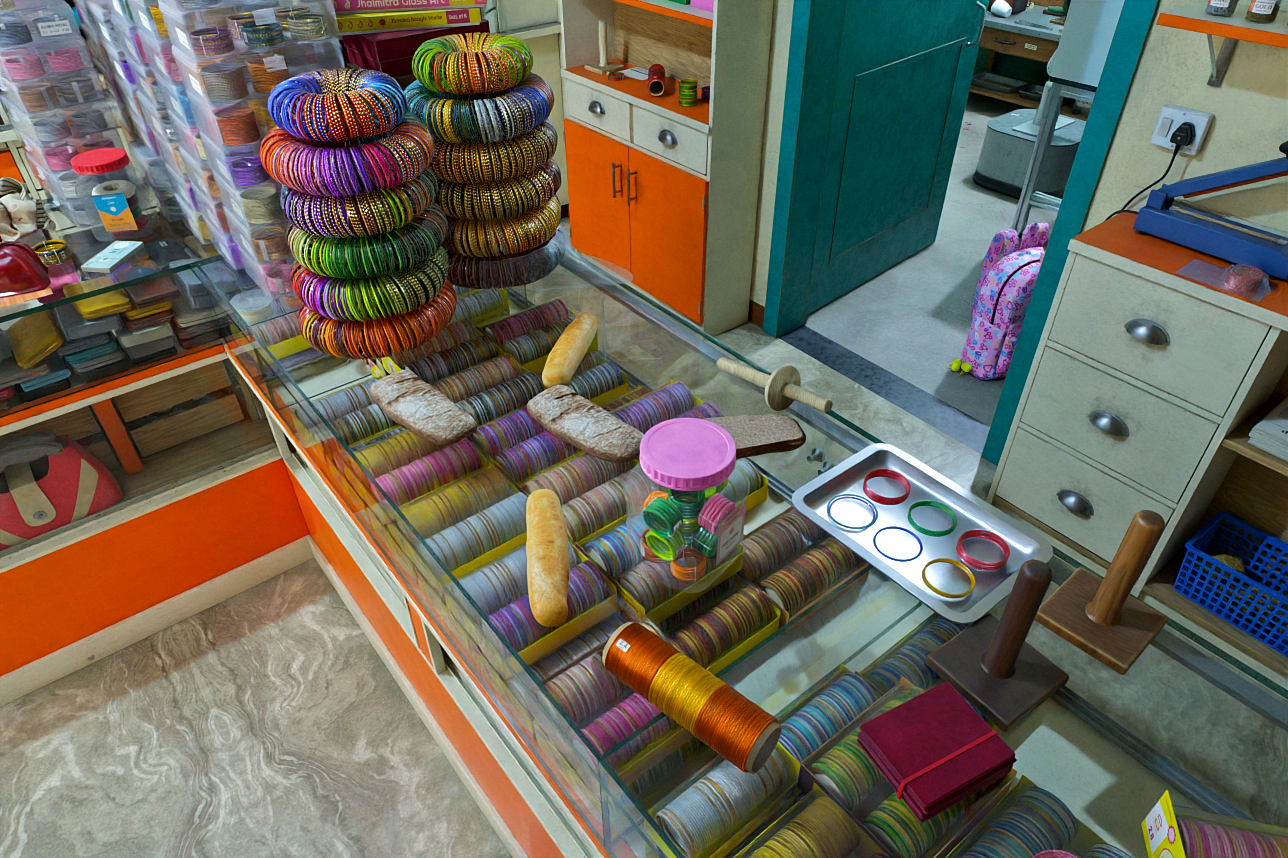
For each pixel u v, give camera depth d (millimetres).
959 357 3193
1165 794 781
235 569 2279
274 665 2130
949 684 912
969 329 3349
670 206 3094
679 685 883
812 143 2885
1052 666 945
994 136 4296
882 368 3141
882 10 2856
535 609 1007
